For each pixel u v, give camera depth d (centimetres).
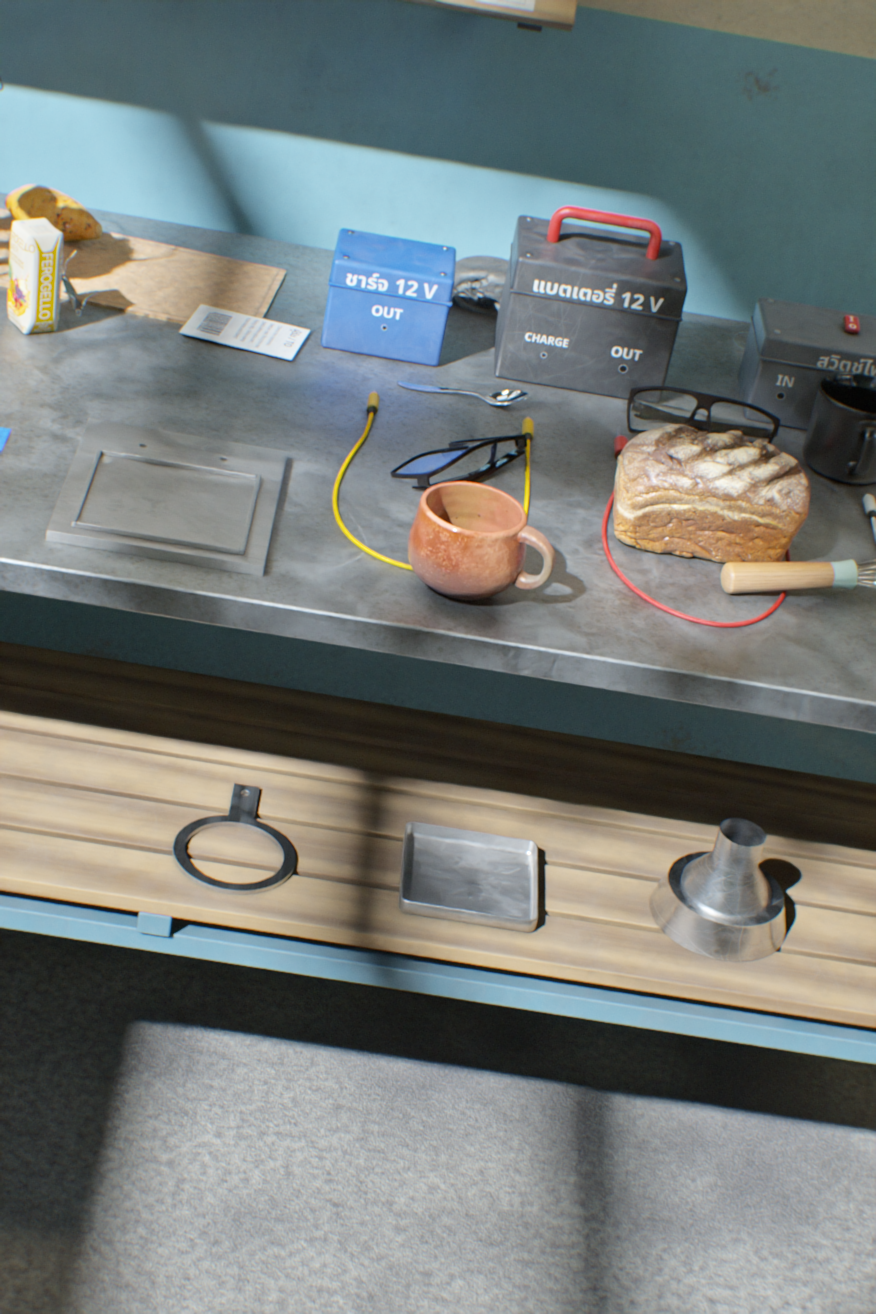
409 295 224.1
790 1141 260.9
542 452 216.4
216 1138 246.2
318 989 269.3
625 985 208.2
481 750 234.0
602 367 227.3
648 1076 266.1
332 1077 257.1
